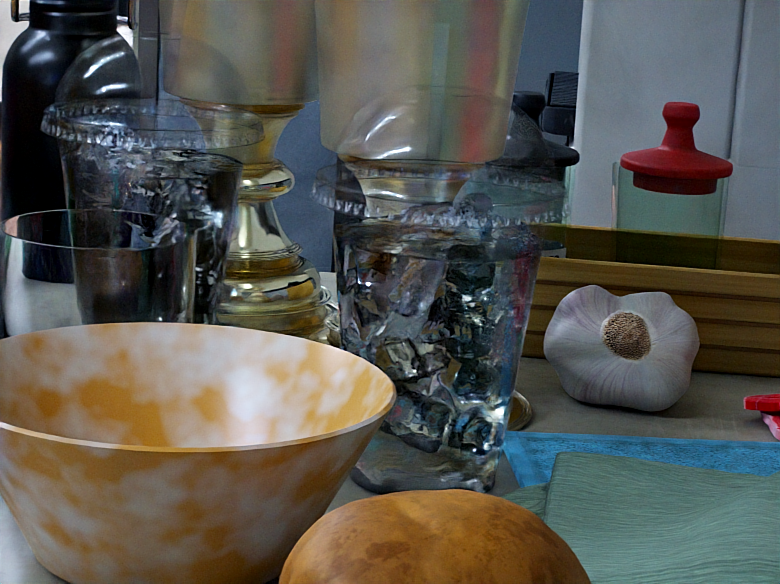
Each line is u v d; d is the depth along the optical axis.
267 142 0.996
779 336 0.963
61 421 0.720
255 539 0.639
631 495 0.752
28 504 0.636
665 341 0.884
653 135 1.679
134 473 0.606
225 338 0.746
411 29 0.802
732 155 1.678
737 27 1.652
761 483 0.735
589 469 0.765
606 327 0.881
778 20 1.647
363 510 0.566
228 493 0.617
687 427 0.879
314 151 2.844
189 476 0.608
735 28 1.652
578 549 0.694
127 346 0.742
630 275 0.964
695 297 0.963
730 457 0.825
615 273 0.964
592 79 1.673
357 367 0.713
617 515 0.731
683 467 0.783
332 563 0.551
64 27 1.022
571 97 1.765
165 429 0.737
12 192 1.039
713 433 0.872
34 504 0.633
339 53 0.821
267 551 0.648
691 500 0.754
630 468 0.772
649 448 0.831
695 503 0.750
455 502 0.575
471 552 0.557
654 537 0.709
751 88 1.662
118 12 6.337
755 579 0.656
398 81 0.810
